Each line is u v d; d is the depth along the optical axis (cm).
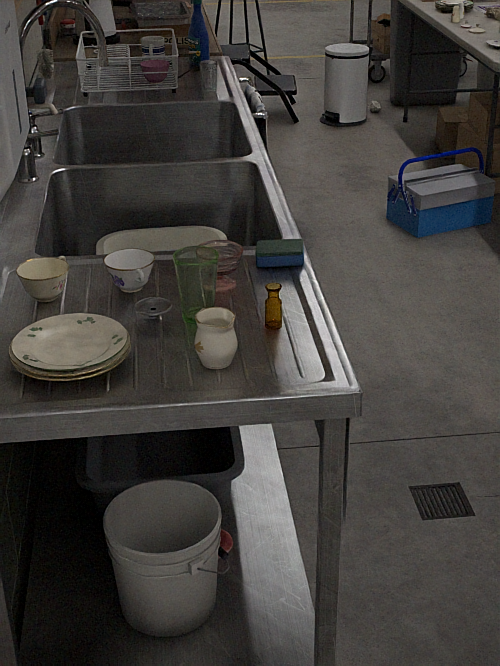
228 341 155.6
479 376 325.4
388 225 441.6
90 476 230.2
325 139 554.6
